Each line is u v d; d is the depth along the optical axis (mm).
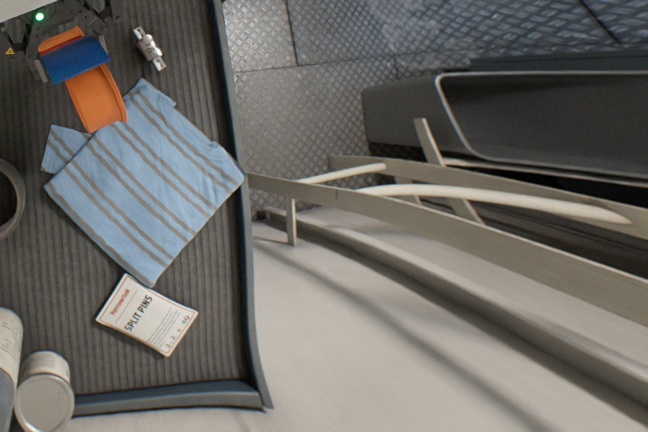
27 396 448
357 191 813
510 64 1378
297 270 893
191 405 508
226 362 520
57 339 528
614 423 657
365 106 1486
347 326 666
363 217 1207
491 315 764
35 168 569
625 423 664
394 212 722
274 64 1536
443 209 1296
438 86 1179
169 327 517
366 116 1481
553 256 593
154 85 589
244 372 518
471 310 781
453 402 589
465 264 946
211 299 537
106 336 529
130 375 517
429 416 560
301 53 1543
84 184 554
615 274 572
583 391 688
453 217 648
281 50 1545
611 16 1568
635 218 874
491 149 1266
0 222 556
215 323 530
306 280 829
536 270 608
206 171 559
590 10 1573
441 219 660
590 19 1566
